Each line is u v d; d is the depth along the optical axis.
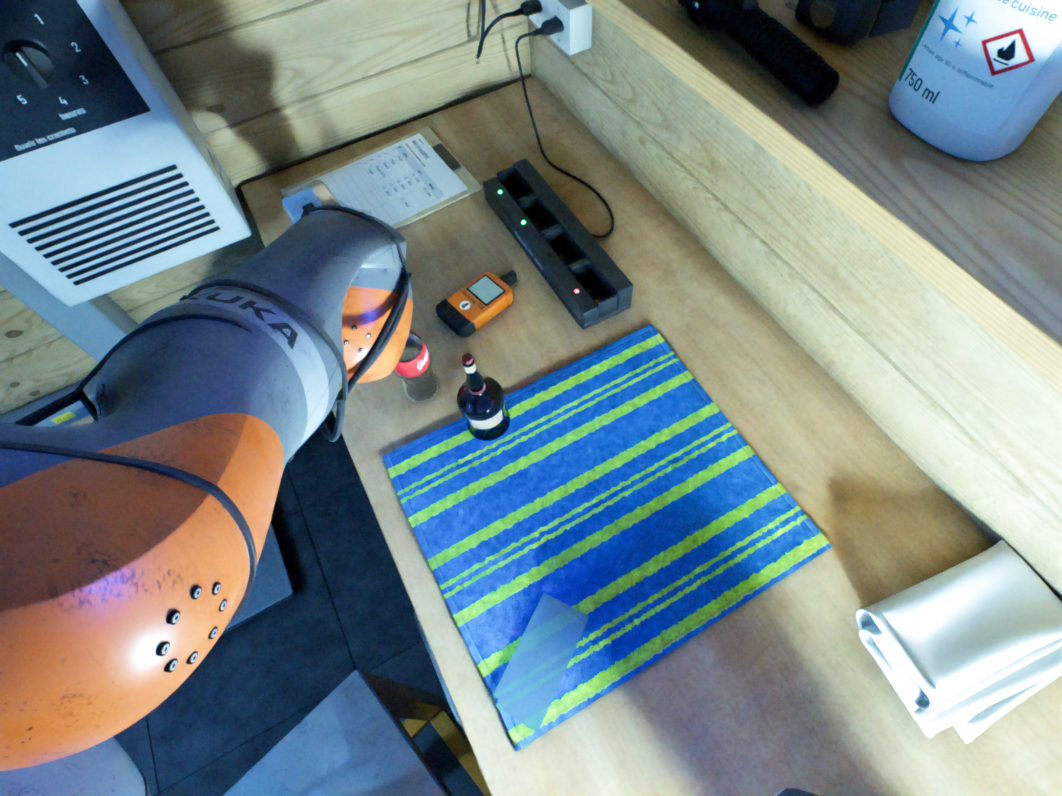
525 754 0.627
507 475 0.788
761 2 0.522
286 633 1.555
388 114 1.191
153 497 0.251
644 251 0.988
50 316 1.069
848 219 0.691
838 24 0.468
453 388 0.869
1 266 0.965
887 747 0.612
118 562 0.226
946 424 0.696
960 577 0.651
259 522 0.306
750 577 0.703
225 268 1.271
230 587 0.273
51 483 0.235
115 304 1.195
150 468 0.260
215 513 0.269
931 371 0.681
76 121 0.798
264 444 0.336
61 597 0.211
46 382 1.264
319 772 0.776
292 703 1.468
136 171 0.882
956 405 0.671
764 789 0.599
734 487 0.762
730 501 0.753
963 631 0.616
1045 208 0.377
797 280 0.816
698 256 0.975
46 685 0.210
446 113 1.216
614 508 0.757
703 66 0.478
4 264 0.965
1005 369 0.598
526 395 0.851
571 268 0.916
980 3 0.346
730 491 0.760
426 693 1.208
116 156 0.854
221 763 1.410
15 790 0.284
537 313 0.932
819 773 0.604
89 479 0.243
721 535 0.731
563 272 0.919
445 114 1.214
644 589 0.703
